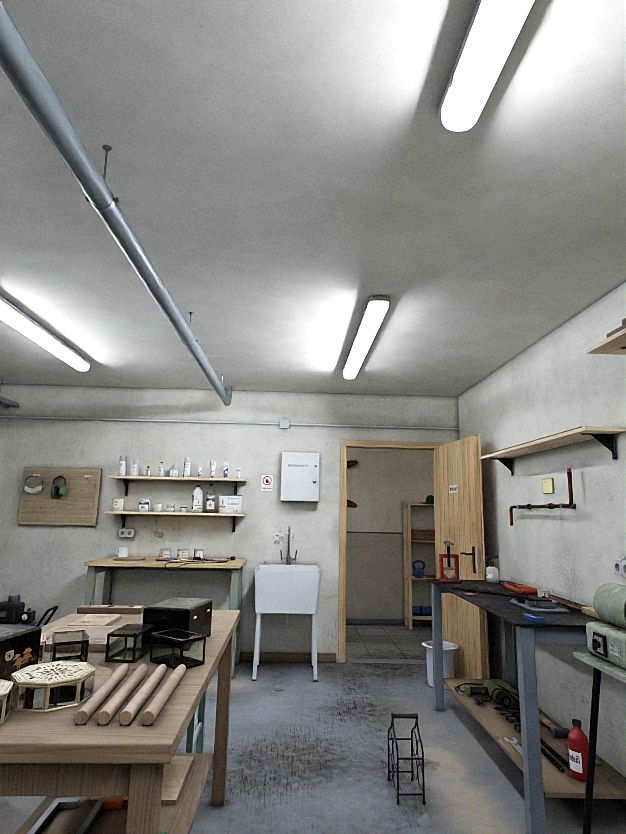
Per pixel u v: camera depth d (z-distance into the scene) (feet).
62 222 7.407
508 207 6.806
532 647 7.899
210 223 7.335
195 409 17.392
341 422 17.468
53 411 17.230
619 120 5.297
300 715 11.874
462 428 17.160
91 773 3.894
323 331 11.605
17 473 16.830
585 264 8.292
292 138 5.634
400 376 15.264
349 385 16.479
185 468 16.561
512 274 8.681
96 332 12.020
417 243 7.751
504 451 11.951
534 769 7.596
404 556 22.039
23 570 16.298
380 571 22.024
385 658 16.675
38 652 5.308
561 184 6.319
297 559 16.615
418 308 10.192
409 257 8.177
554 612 8.857
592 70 4.716
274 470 17.106
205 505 16.831
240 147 5.792
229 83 4.934
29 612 15.214
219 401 17.467
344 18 4.267
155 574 16.397
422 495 22.661
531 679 7.816
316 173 6.204
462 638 14.439
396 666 15.835
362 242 7.755
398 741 10.649
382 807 8.266
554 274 8.652
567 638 8.002
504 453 12.143
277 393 17.580
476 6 4.112
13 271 8.995
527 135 5.522
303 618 16.298
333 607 16.385
